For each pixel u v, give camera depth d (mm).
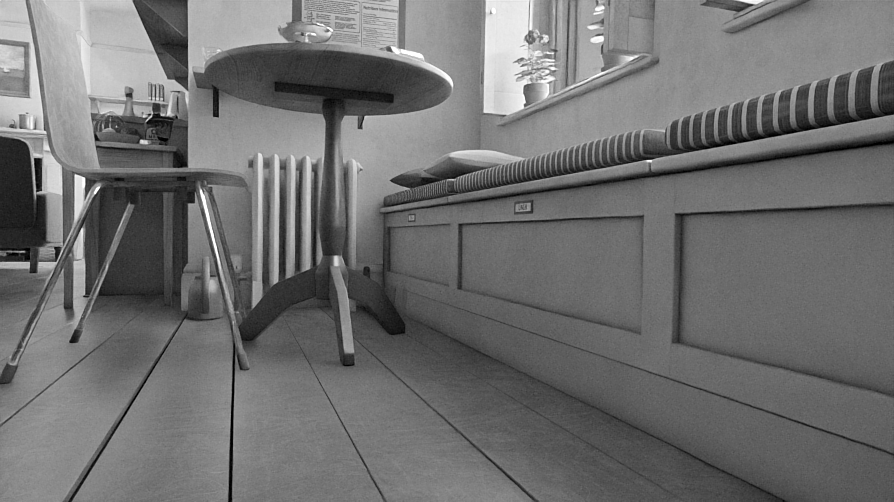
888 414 588
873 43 1059
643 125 1640
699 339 838
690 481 752
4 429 911
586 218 1101
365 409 1032
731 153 742
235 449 833
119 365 1348
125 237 2836
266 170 2422
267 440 871
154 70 6799
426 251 2045
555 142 2091
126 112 3312
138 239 2854
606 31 1595
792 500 690
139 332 1794
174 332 1845
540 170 1233
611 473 770
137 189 1522
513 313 1368
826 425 647
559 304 1199
